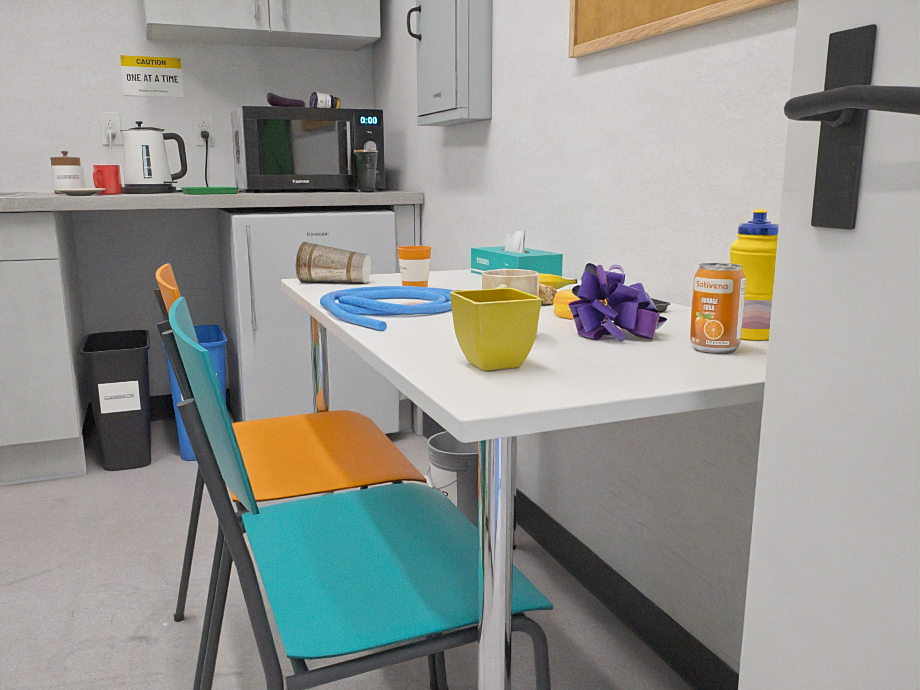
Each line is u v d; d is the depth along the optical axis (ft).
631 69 4.918
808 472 2.160
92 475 8.306
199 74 9.505
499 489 2.733
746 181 4.059
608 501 5.622
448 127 7.931
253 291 8.125
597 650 5.230
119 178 8.257
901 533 1.887
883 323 1.889
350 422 5.520
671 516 4.922
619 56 5.028
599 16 5.123
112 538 6.866
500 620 2.849
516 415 2.503
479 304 2.870
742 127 4.053
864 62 1.864
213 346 8.464
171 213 9.710
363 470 4.623
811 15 2.025
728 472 4.382
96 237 9.447
